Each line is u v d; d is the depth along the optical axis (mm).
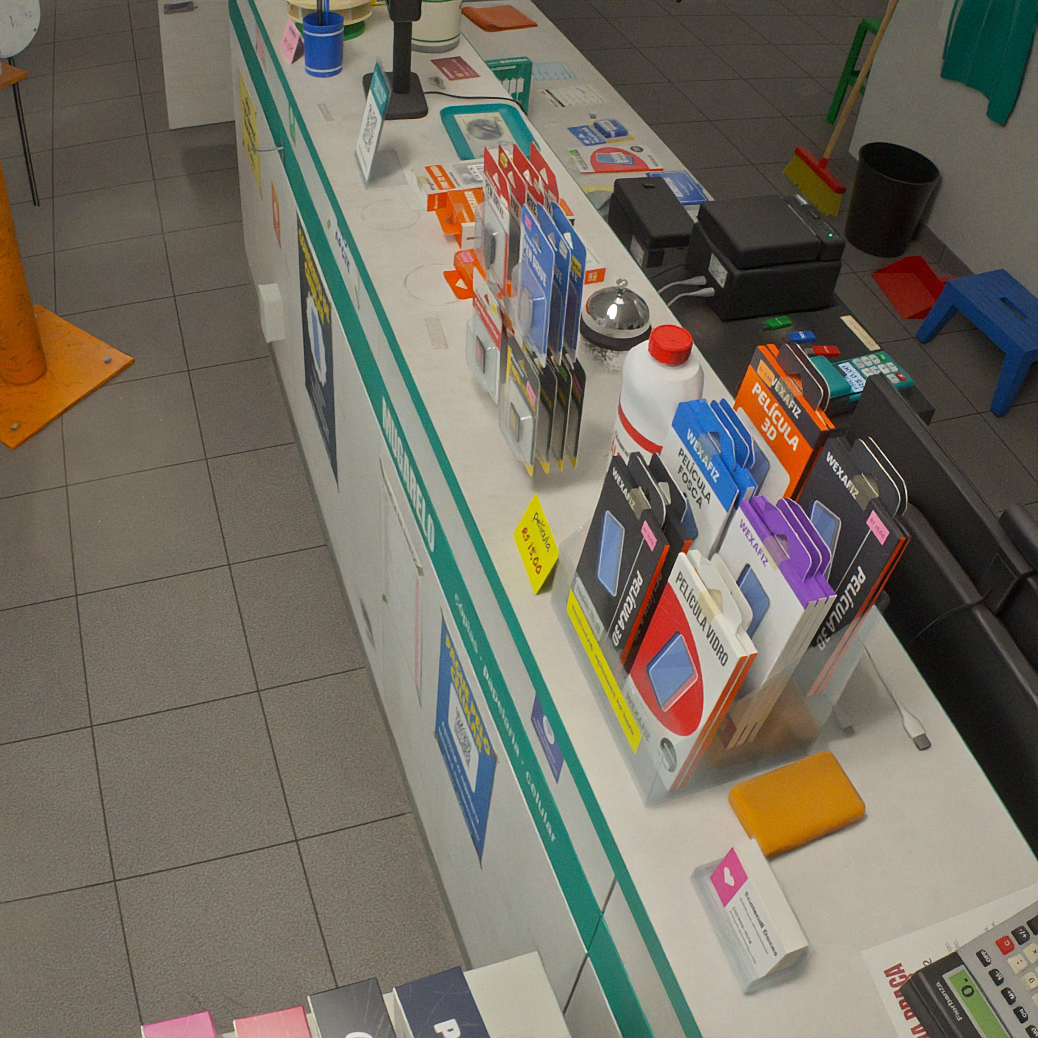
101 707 2088
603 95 2367
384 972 1782
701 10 4860
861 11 5134
